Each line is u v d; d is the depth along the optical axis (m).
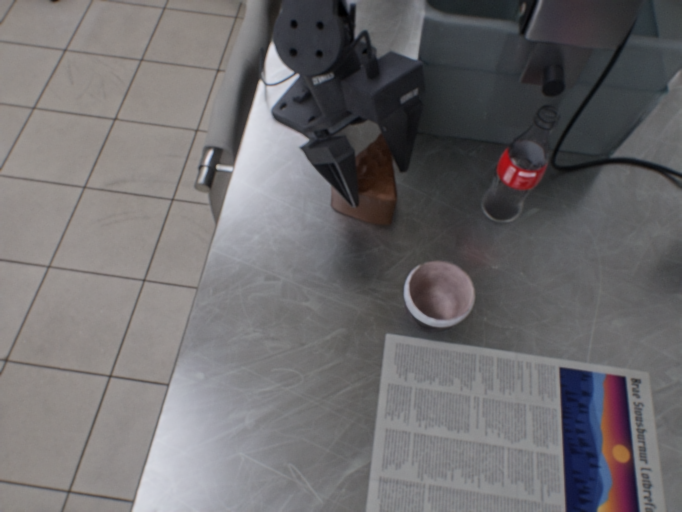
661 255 0.663
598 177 0.716
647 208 0.695
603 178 0.715
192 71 2.010
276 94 0.768
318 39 0.457
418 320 0.567
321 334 0.605
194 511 0.519
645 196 0.704
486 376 0.587
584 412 0.572
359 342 0.601
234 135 0.829
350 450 0.548
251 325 0.607
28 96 1.931
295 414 0.563
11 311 1.556
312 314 0.615
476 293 0.633
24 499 1.333
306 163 0.714
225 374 0.581
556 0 0.493
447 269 0.587
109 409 1.437
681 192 0.708
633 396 0.581
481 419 0.565
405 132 0.593
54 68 1.997
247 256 0.647
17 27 2.089
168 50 2.056
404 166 0.638
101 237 1.676
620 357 0.602
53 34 2.077
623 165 0.726
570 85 0.589
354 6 0.649
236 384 0.576
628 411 0.574
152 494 0.525
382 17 0.849
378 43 0.822
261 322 0.609
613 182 0.713
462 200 0.693
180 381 0.576
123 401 1.447
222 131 0.814
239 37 0.915
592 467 0.547
